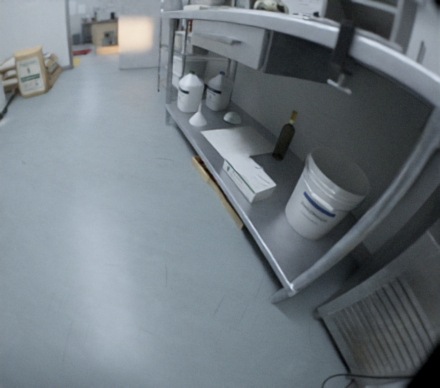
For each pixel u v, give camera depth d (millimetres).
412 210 511
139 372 484
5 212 897
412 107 454
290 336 578
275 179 968
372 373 264
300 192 690
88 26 6387
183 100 1380
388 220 641
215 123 1350
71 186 1100
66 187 1090
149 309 669
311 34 311
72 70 3153
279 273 617
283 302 693
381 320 313
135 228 940
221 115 1457
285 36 454
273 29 402
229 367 508
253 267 822
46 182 1103
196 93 1351
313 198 586
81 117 1734
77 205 1005
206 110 1499
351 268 782
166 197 1101
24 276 673
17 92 2281
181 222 987
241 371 493
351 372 372
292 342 558
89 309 636
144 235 917
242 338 592
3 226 831
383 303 320
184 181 1202
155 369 499
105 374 460
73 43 6613
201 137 1198
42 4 2194
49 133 1514
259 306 687
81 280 719
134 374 476
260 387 437
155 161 1320
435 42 238
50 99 2090
